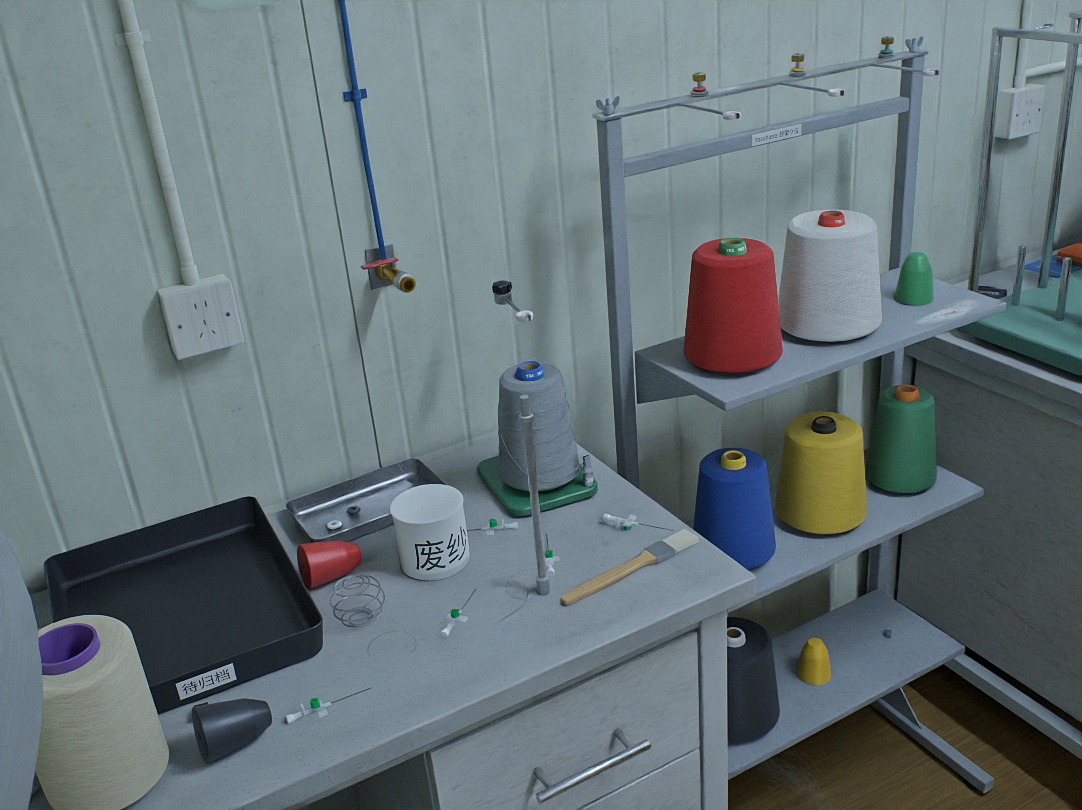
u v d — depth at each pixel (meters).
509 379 1.385
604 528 1.370
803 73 1.494
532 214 1.534
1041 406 1.689
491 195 1.491
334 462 1.518
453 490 1.320
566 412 1.404
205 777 1.036
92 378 1.309
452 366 1.558
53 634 0.986
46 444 1.310
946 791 1.941
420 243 1.464
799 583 2.137
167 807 1.005
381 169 1.398
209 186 1.298
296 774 1.030
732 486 1.497
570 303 1.623
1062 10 1.929
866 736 2.078
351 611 1.257
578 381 1.682
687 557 1.298
